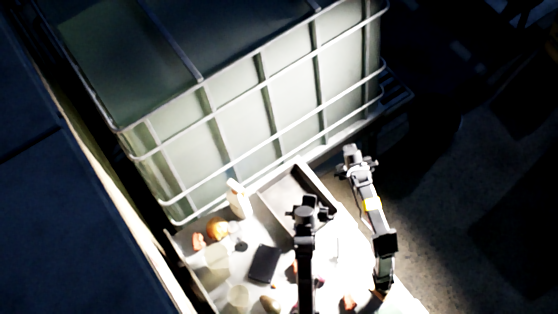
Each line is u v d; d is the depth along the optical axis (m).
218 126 2.549
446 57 4.118
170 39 2.357
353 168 2.323
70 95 3.935
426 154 3.808
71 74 4.344
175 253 3.673
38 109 1.500
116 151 4.027
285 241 2.682
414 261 3.519
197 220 2.764
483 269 3.462
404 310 2.503
